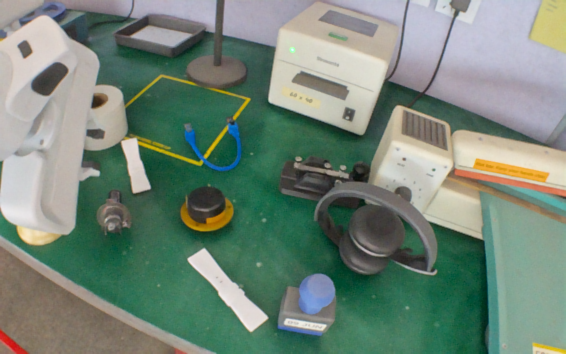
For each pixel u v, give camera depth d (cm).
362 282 40.1
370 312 37.5
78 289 35.3
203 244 41.0
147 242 40.0
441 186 43.0
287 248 42.3
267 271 39.7
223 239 41.9
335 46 49.6
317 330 33.3
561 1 49.7
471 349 34.8
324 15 58.2
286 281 39.1
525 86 64.7
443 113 70.8
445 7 60.3
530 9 53.8
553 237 38.7
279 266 40.4
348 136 59.5
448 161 38.8
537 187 39.3
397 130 41.3
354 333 35.5
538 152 37.4
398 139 39.9
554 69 59.2
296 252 42.0
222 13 58.6
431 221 47.1
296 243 43.0
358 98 53.7
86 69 32.6
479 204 42.1
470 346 35.1
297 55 52.9
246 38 81.4
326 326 32.2
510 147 38.4
